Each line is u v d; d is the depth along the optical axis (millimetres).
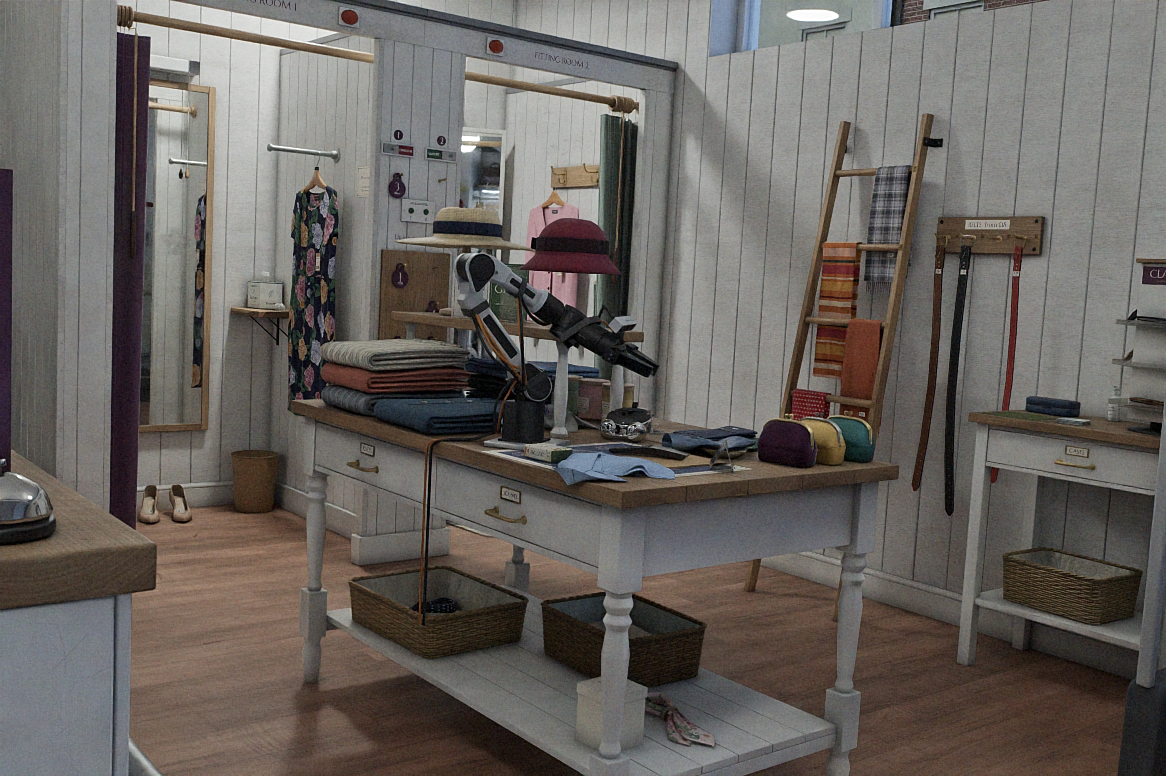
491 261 2387
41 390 3863
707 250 5041
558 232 2705
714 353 5016
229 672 3221
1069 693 3419
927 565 4176
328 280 4791
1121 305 3601
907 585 4230
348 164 4851
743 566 4760
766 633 3853
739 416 4904
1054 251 3773
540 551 2286
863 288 4382
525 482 2323
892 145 4268
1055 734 3088
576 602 3003
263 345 5474
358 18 4201
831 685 3378
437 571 3315
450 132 4502
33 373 3947
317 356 4894
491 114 6121
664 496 2099
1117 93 3600
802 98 4605
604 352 2421
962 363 4049
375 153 4313
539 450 2315
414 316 3141
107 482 3835
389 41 4300
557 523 2240
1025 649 3829
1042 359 3812
